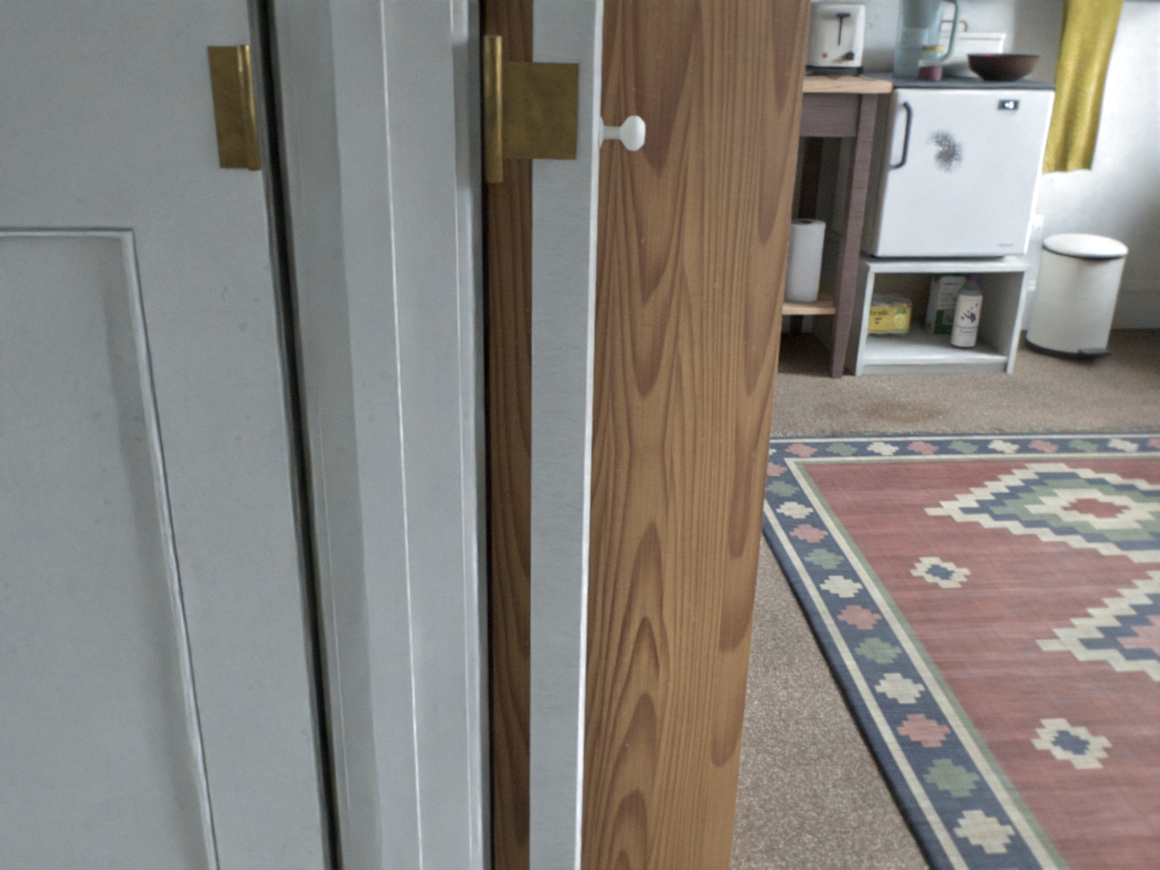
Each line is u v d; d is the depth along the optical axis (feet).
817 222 10.739
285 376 2.574
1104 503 8.359
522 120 2.337
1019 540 7.773
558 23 2.270
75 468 2.561
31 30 2.177
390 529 2.638
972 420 9.963
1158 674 6.282
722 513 3.920
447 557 2.727
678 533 3.933
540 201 2.411
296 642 2.770
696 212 3.494
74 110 2.242
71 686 2.781
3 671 2.744
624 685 4.159
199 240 2.367
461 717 2.914
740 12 3.277
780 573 7.305
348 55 2.223
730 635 4.123
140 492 2.601
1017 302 10.928
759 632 6.635
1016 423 9.916
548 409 2.597
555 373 2.562
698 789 4.388
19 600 2.675
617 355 3.650
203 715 2.824
